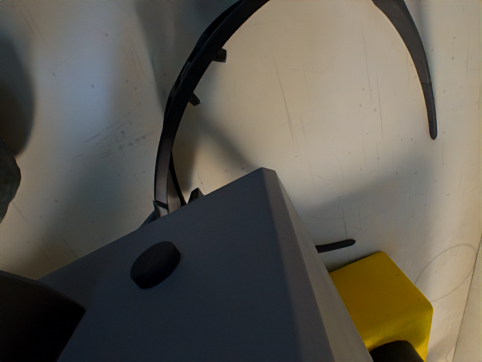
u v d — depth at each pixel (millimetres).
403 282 185
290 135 165
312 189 184
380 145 181
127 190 158
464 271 273
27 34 115
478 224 244
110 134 143
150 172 156
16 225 152
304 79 152
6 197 113
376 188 196
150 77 136
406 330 167
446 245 246
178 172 160
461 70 170
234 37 136
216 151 159
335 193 190
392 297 179
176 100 82
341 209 197
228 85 145
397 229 219
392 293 181
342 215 199
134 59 130
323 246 195
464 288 289
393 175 194
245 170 168
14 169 120
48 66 123
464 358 340
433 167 200
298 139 167
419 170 198
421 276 257
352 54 151
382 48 153
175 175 156
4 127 129
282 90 152
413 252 238
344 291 194
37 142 136
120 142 146
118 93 135
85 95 132
